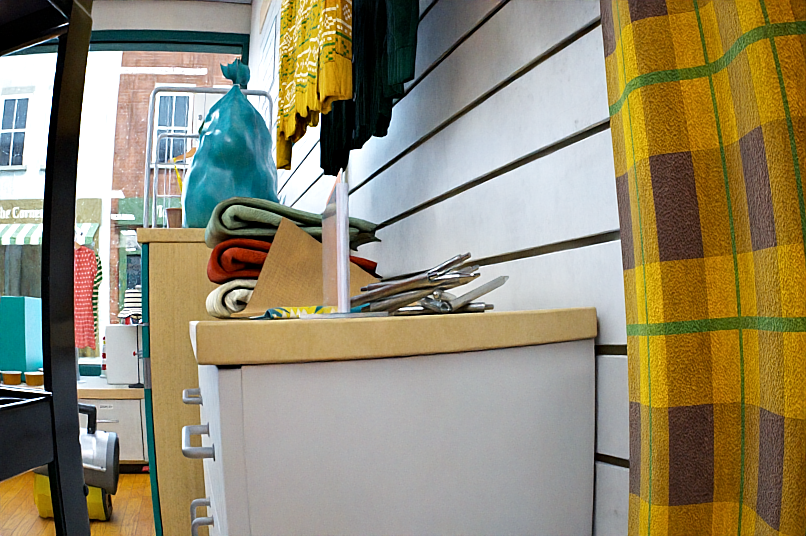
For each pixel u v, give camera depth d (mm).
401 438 474
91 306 2932
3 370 2642
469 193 848
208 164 1331
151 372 1179
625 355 545
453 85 893
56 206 456
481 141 813
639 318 193
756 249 146
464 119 861
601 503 561
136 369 3048
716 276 164
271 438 428
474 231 835
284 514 427
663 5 174
